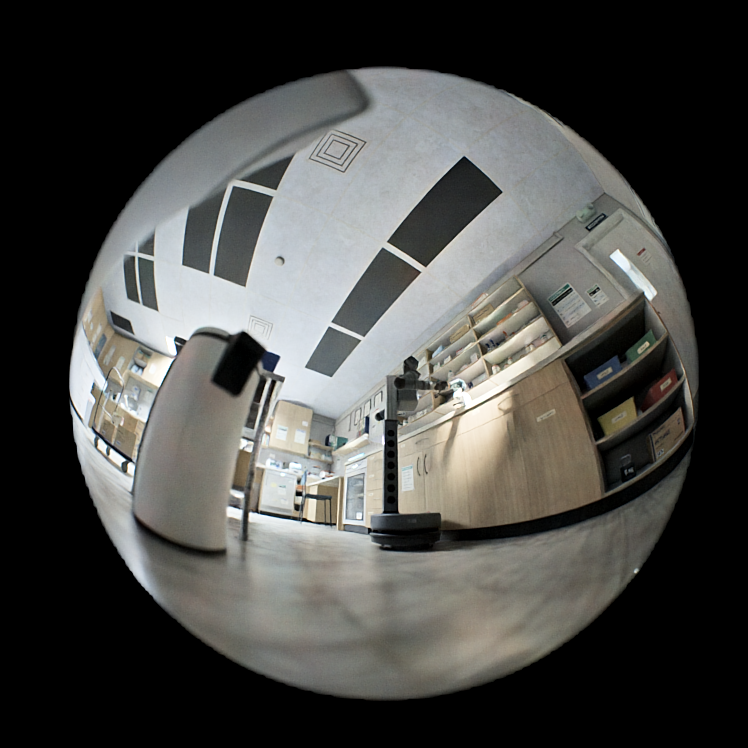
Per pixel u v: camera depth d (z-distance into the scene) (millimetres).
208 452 464
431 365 2719
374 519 1165
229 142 75
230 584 230
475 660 71
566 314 1482
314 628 167
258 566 413
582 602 83
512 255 2018
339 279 2424
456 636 144
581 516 655
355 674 65
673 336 478
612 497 546
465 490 1267
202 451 448
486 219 1723
